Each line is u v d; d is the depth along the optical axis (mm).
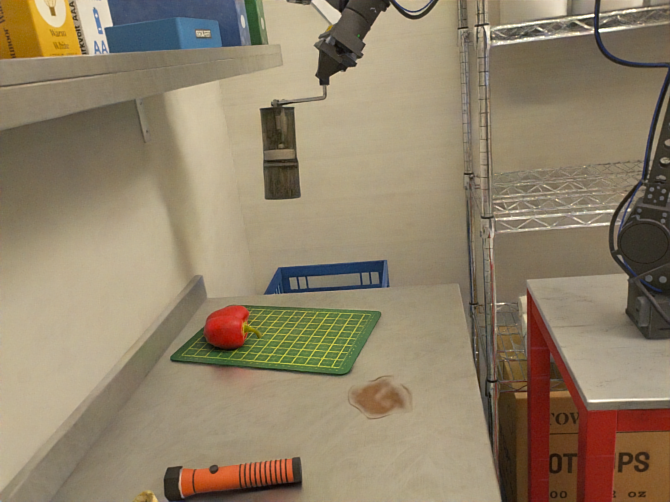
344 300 1253
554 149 1557
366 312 1177
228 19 927
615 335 925
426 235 1688
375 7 993
